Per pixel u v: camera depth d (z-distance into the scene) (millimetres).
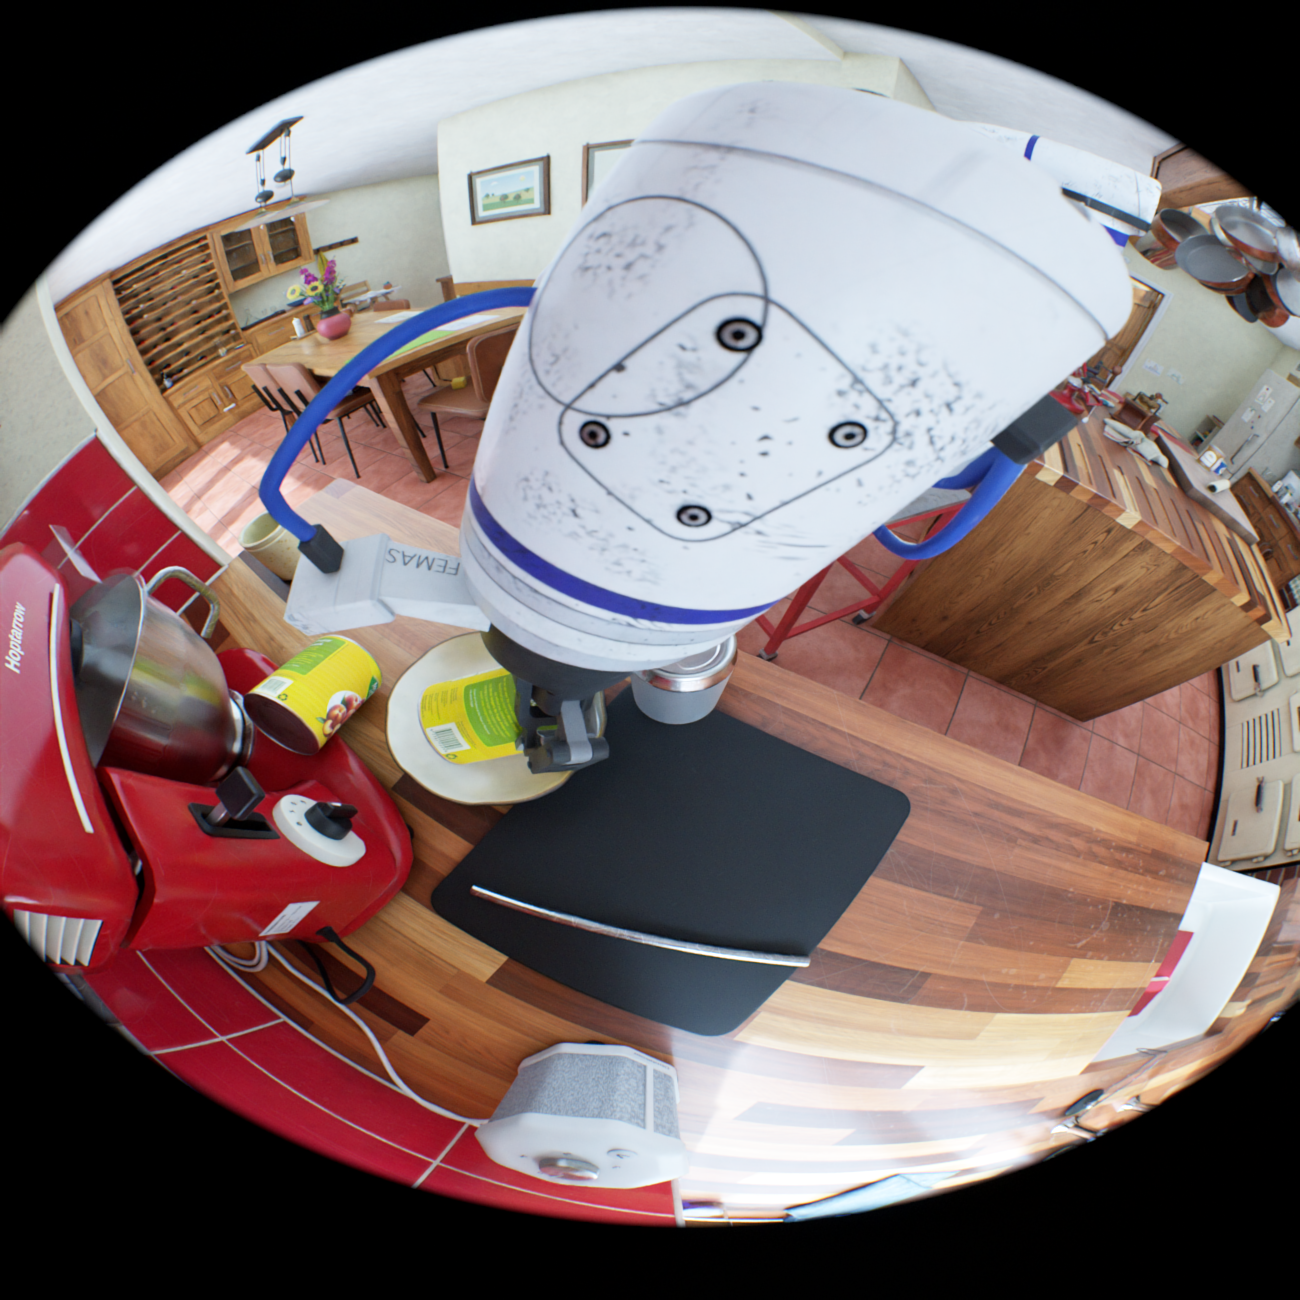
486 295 71
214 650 361
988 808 324
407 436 1541
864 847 302
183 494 1840
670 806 319
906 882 286
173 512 341
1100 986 177
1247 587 566
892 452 61
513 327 1165
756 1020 209
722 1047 190
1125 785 1135
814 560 93
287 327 2110
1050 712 1322
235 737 269
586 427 63
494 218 1295
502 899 254
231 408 2252
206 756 199
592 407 61
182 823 112
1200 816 1004
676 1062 178
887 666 1406
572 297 50
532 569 96
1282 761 728
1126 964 187
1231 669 1287
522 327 65
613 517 77
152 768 145
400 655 382
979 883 281
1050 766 1198
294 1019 131
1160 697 1362
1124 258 1402
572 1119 72
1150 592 766
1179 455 848
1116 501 645
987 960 230
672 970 237
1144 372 2377
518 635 127
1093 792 1130
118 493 230
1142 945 199
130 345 927
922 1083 137
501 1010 200
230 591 409
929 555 134
